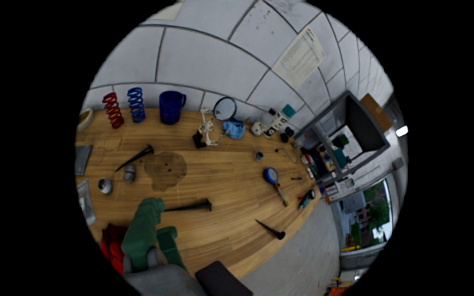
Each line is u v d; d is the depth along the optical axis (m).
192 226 0.182
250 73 0.301
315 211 2.079
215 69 0.255
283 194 0.394
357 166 0.414
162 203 0.089
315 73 0.309
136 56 0.085
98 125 0.095
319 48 0.178
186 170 0.244
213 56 0.209
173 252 0.067
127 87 0.144
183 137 0.286
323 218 2.174
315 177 0.854
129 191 0.131
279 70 0.300
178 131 0.286
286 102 0.485
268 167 0.431
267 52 0.226
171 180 0.209
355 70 0.216
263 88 0.379
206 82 0.290
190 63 0.204
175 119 0.276
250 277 0.681
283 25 0.121
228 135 0.401
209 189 0.253
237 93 0.376
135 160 0.169
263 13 0.086
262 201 0.321
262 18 0.104
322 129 0.958
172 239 0.081
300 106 0.535
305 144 1.254
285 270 0.875
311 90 0.417
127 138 0.171
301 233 1.440
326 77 0.324
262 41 0.185
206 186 0.253
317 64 0.258
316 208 2.180
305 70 0.297
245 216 0.263
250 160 0.393
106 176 0.097
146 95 0.219
